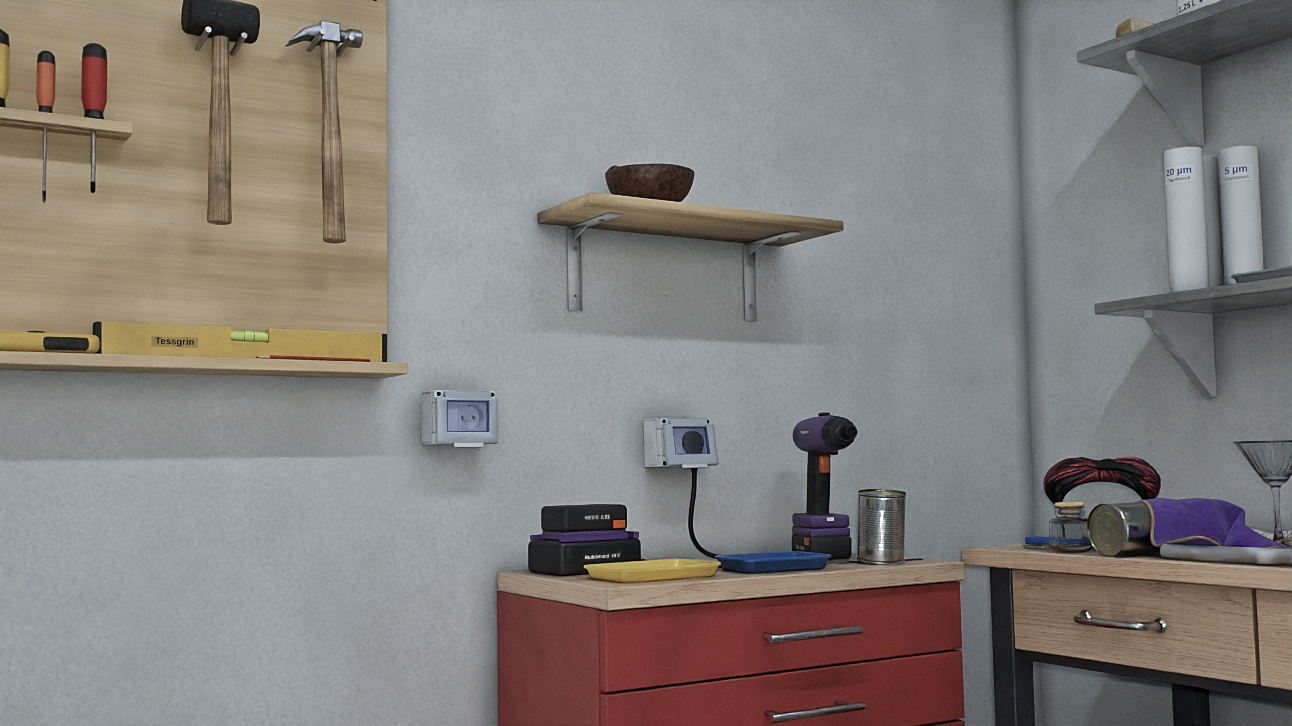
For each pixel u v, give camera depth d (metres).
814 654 1.867
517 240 2.051
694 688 1.753
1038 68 2.656
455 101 2.011
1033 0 2.673
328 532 1.854
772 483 2.287
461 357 1.985
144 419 1.732
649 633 1.721
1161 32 2.149
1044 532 2.611
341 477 1.870
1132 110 2.455
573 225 2.082
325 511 1.854
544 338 2.064
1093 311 2.520
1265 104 2.221
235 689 1.770
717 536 2.215
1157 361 2.393
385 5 1.939
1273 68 2.210
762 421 2.285
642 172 2.006
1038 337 2.637
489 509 1.991
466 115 2.019
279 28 1.850
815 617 1.873
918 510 2.468
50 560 1.659
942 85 2.586
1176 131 2.371
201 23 1.736
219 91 1.753
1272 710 2.182
